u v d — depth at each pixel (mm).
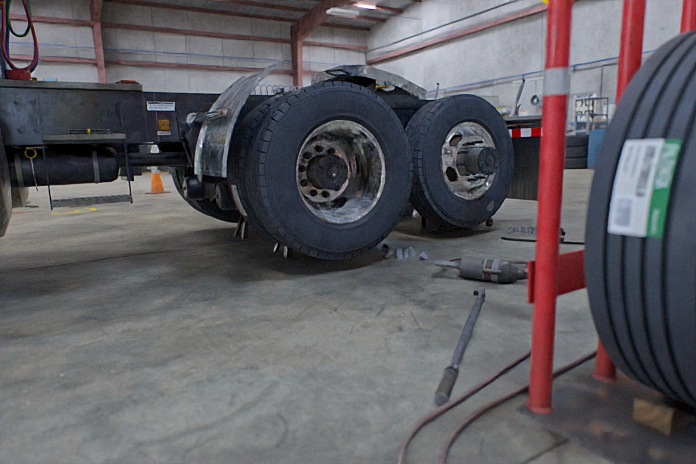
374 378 1539
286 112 2533
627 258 1033
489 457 1131
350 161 3197
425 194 3505
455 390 1445
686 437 1170
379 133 2844
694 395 1097
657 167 982
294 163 2590
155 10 21495
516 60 18693
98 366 1699
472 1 20229
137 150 3703
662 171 973
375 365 1630
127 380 1585
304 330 1971
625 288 1063
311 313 2173
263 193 2535
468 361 1636
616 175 1061
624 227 1029
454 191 3679
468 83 20965
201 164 2801
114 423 1332
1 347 1904
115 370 1663
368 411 1347
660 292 992
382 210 2920
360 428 1267
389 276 2750
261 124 2612
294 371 1607
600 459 1110
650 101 1048
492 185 3850
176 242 4059
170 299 2460
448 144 3591
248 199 2839
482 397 1400
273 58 24578
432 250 3395
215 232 4503
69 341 1942
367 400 1406
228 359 1719
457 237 3840
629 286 1045
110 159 2879
